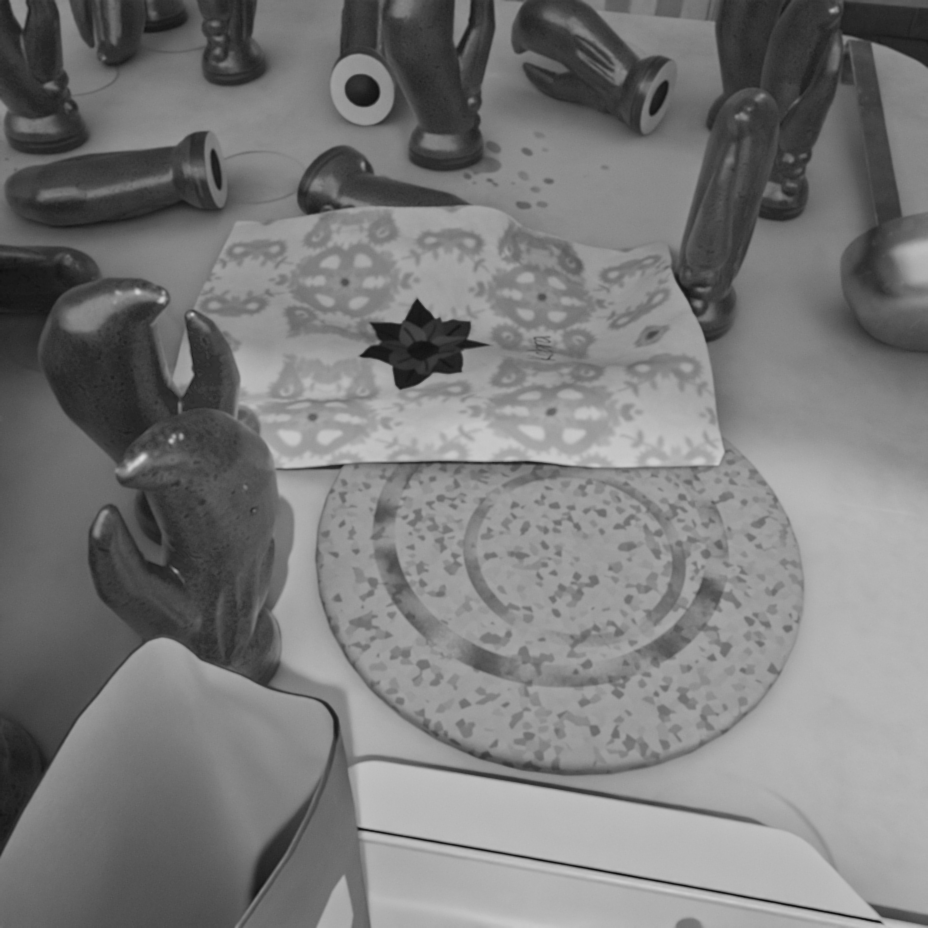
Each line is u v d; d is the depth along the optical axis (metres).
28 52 0.529
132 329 0.298
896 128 0.611
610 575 0.351
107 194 0.493
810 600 0.358
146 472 0.246
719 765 0.312
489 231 0.473
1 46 0.521
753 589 0.348
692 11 1.168
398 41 0.506
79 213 0.494
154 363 0.313
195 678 0.148
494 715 0.311
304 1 0.726
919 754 0.317
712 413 0.402
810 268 0.505
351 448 0.389
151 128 0.588
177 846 0.179
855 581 0.364
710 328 0.454
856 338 0.465
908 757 0.316
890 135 0.605
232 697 0.152
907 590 0.362
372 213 0.479
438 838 0.271
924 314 0.414
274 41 0.677
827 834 0.297
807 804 0.304
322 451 0.389
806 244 0.520
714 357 0.453
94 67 0.641
